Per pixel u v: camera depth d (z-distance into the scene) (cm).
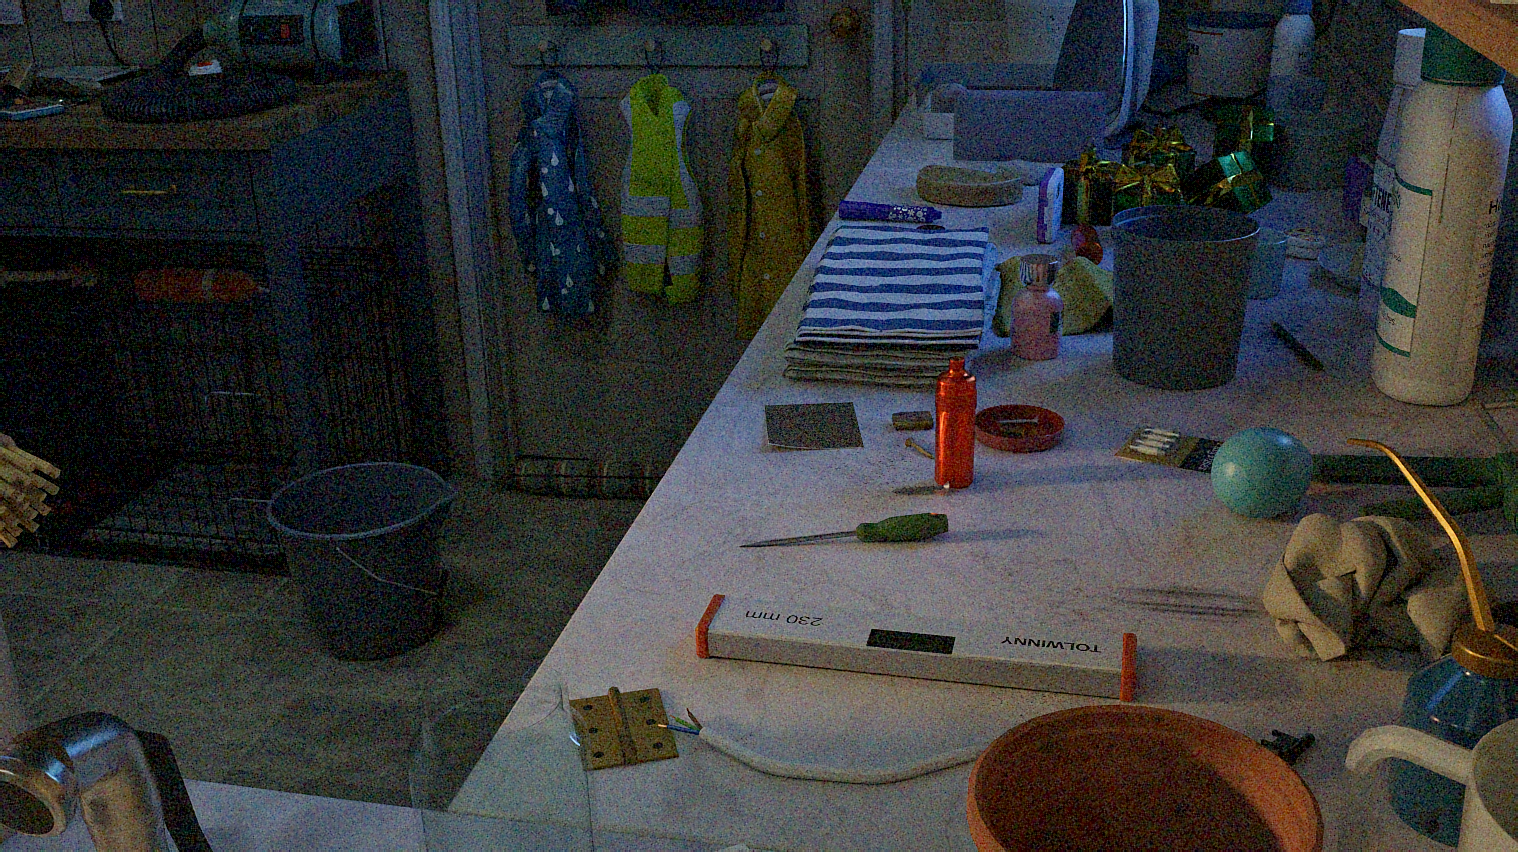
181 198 258.1
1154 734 57.3
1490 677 63.8
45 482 61.1
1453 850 65.3
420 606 258.7
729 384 122.0
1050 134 192.6
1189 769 56.9
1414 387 112.8
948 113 206.9
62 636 269.5
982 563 92.0
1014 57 252.0
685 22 292.8
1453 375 111.7
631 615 87.2
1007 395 118.0
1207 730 56.3
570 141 302.3
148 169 257.2
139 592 284.6
